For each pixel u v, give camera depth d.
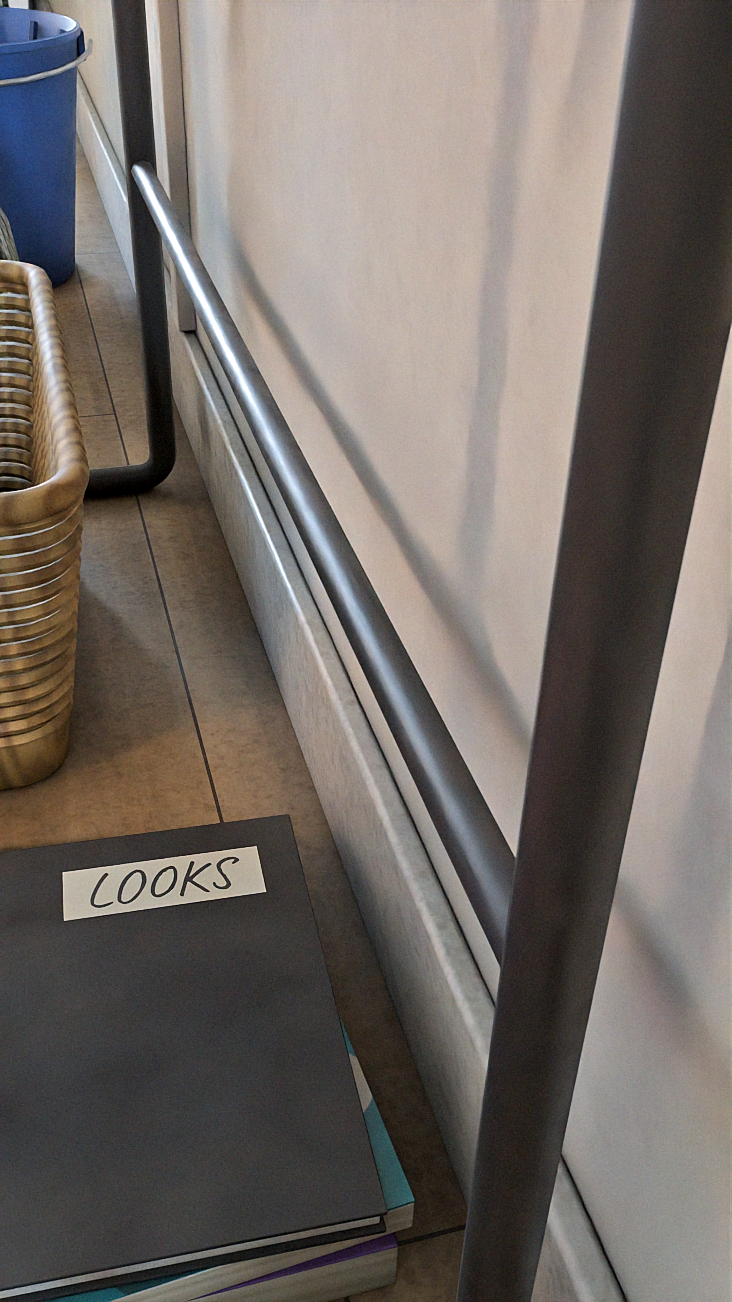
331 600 0.401
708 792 0.281
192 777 0.705
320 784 0.677
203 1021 0.494
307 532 0.431
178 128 0.926
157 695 0.768
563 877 0.240
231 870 0.563
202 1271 0.426
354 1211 0.429
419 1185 0.501
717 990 0.290
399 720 0.343
